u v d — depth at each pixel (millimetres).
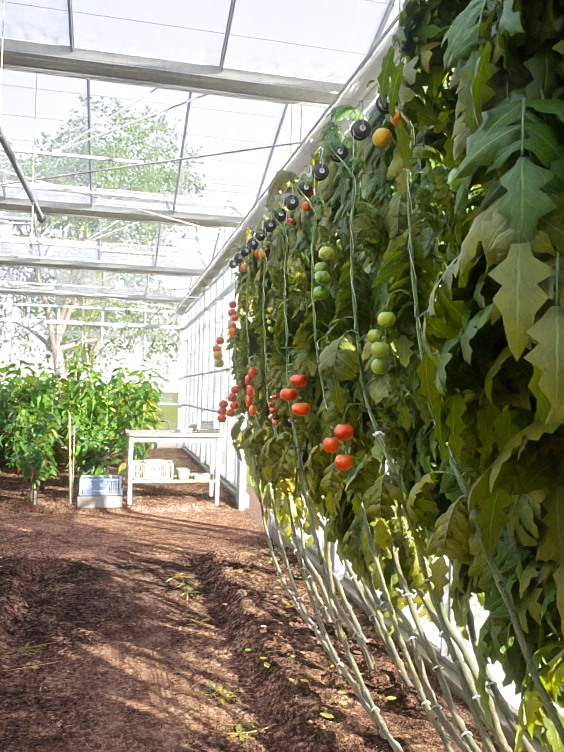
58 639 3274
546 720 1683
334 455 3152
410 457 2253
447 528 1567
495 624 1756
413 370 2224
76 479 8430
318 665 2816
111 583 4250
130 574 4474
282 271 4284
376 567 2401
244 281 5653
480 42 1321
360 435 2838
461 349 1456
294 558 4652
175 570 4601
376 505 2086
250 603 3638
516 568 1683
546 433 1406
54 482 8030
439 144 2237
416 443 2238
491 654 1798
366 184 2754
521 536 1631
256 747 2325
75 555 4950
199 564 4758
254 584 4020
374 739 2180
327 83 3973
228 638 3353
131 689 2753
